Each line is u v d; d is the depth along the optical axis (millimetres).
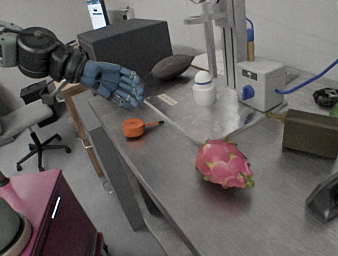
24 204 771
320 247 287
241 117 564
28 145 2211
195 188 421
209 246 324
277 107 577
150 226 1125
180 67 836
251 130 536
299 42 737
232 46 611
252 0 827
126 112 702
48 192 810
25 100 2402
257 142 497
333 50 644
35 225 687
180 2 1227
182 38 1368
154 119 643
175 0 1258
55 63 424
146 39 962
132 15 1806
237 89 615
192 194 411
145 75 1029
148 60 1007
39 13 2440
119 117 684
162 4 1394
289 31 752
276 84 545
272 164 437
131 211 1257
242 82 586
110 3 2210
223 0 536
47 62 433
